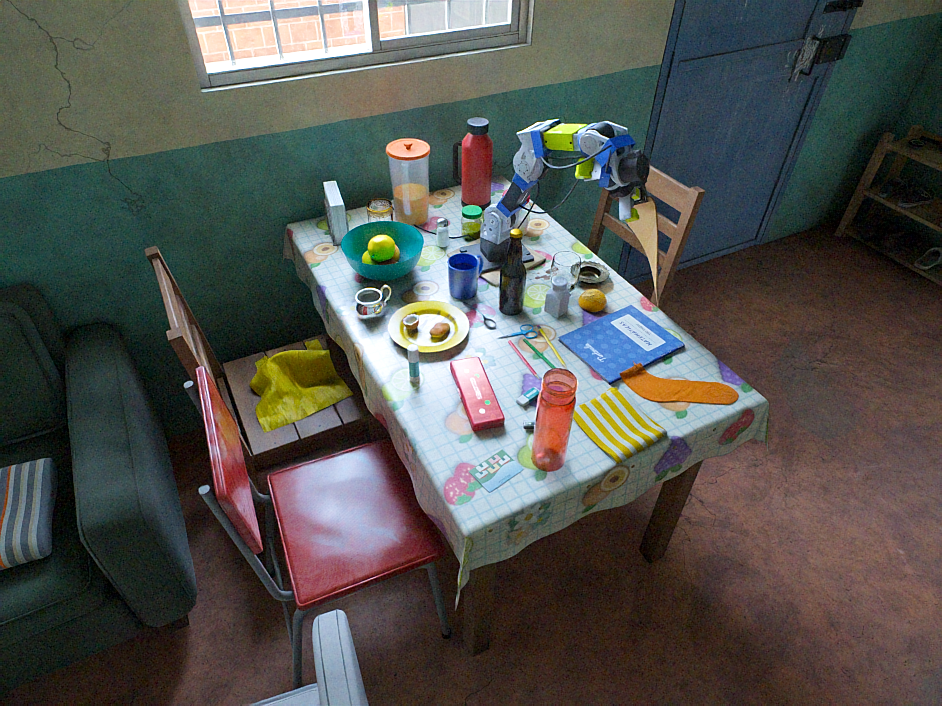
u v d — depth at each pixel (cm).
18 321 158.5
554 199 244.1
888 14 268.9
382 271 162.7
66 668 169.4
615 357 149.0
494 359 149.1
